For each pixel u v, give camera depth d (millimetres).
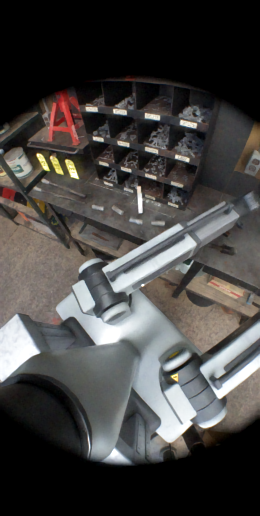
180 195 948
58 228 1770
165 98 616
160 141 711
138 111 563
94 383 117
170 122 553
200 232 469
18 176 1189
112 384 145
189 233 461
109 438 81
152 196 934
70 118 738
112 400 118
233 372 322
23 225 2039
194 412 325
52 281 1842
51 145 862
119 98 633
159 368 512
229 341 387
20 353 304
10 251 2034
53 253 1975
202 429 1239
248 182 821
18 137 1284
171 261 456
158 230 880
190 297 1598
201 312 1620
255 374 1370
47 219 1492
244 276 758
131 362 315
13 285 1854
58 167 960
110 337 557
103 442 78
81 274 461
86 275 452
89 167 1109
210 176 907
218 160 805
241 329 410
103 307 417
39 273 1889
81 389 96
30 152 1343
